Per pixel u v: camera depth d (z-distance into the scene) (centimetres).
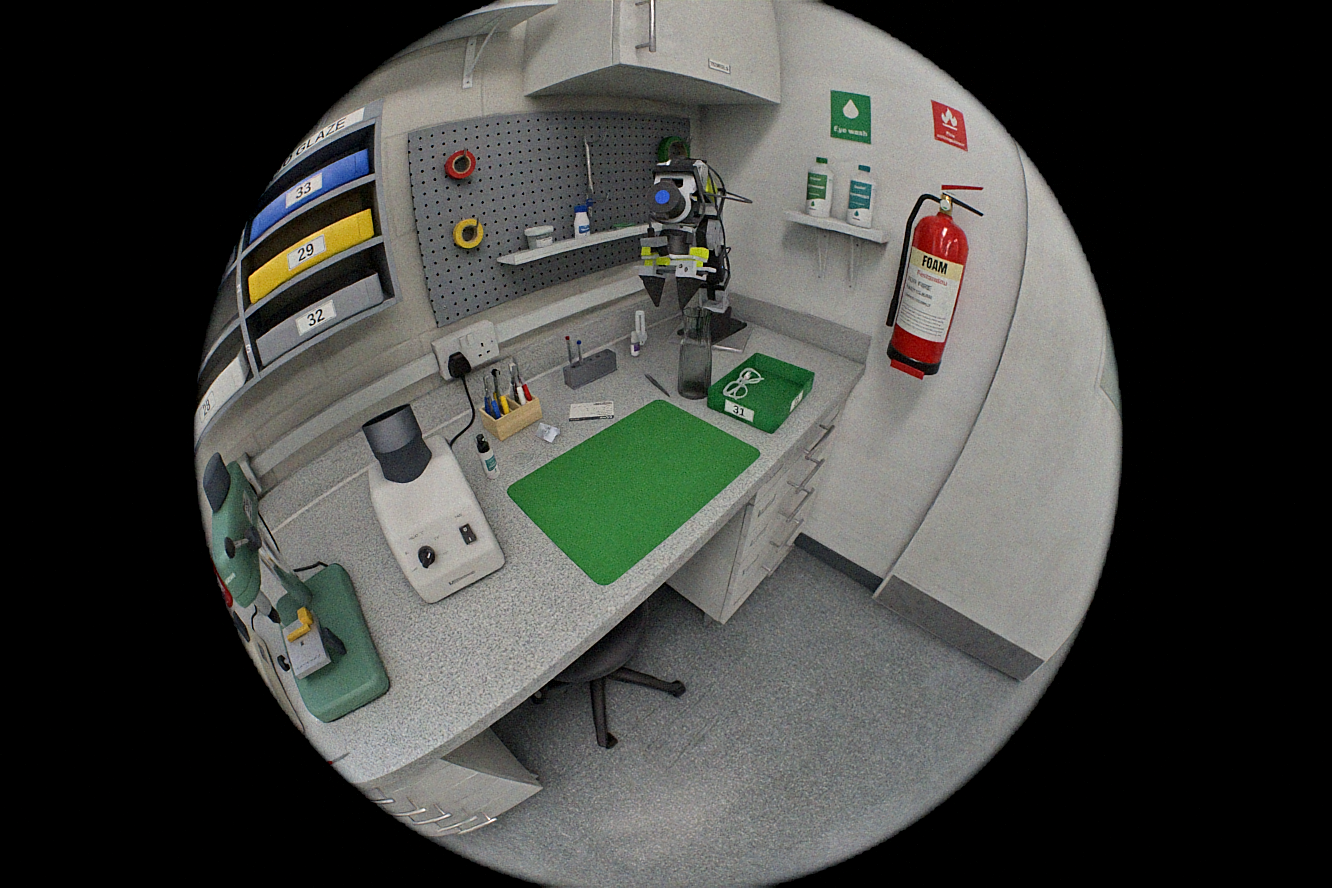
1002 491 87.4
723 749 102.8
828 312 111.9
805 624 138.1
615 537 63.6
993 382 79.3
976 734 80.7
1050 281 53.7
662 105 90.7
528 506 68.7
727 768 97.1
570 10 41.3
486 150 64.6
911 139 66.5
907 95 57.5
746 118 94.2
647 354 113.2
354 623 43.2
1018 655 91.7
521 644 48.9
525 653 47.9
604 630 53.6
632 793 90.6
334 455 68.4
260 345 35.9
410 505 49.4
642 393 97.2
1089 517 60.0
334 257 41.4
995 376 78.2
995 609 99.2
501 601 54.1
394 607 51.1
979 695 96.3
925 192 73.0
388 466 48.9
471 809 57.0
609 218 97.1
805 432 85.8
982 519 95.5
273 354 38.7
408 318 72.7
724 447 80.8
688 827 79.7
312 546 57.8
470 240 72.0
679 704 116.5
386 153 50.3
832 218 93.6
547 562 60.0
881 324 101.5
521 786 69.9
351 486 71.5
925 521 112.1
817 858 57.1
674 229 70.4
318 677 34.0
